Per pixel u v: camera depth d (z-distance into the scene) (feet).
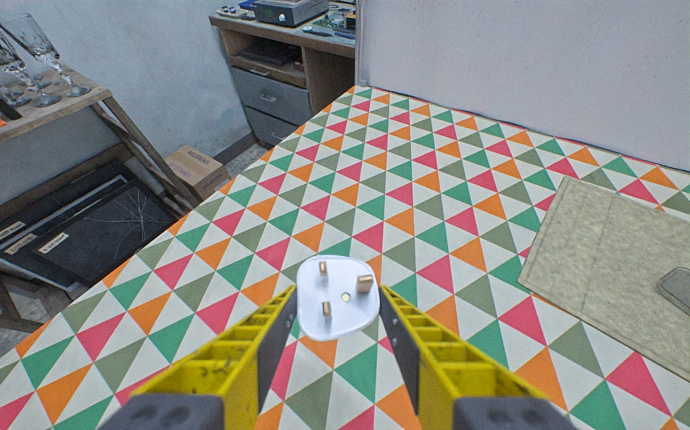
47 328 1.226
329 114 2.273
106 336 1.188
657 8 1.280
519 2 1.561
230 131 5.198
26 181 3.134
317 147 1.987
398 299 0.405
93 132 3.438
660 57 1.392
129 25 3.240
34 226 3.102
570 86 1.673
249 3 4.031
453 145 1.914
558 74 1.678
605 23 1.410
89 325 1.224
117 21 3.135
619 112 1.638
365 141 2.002
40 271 3.286
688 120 1.477
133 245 3.844
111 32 3.137
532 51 1.672
